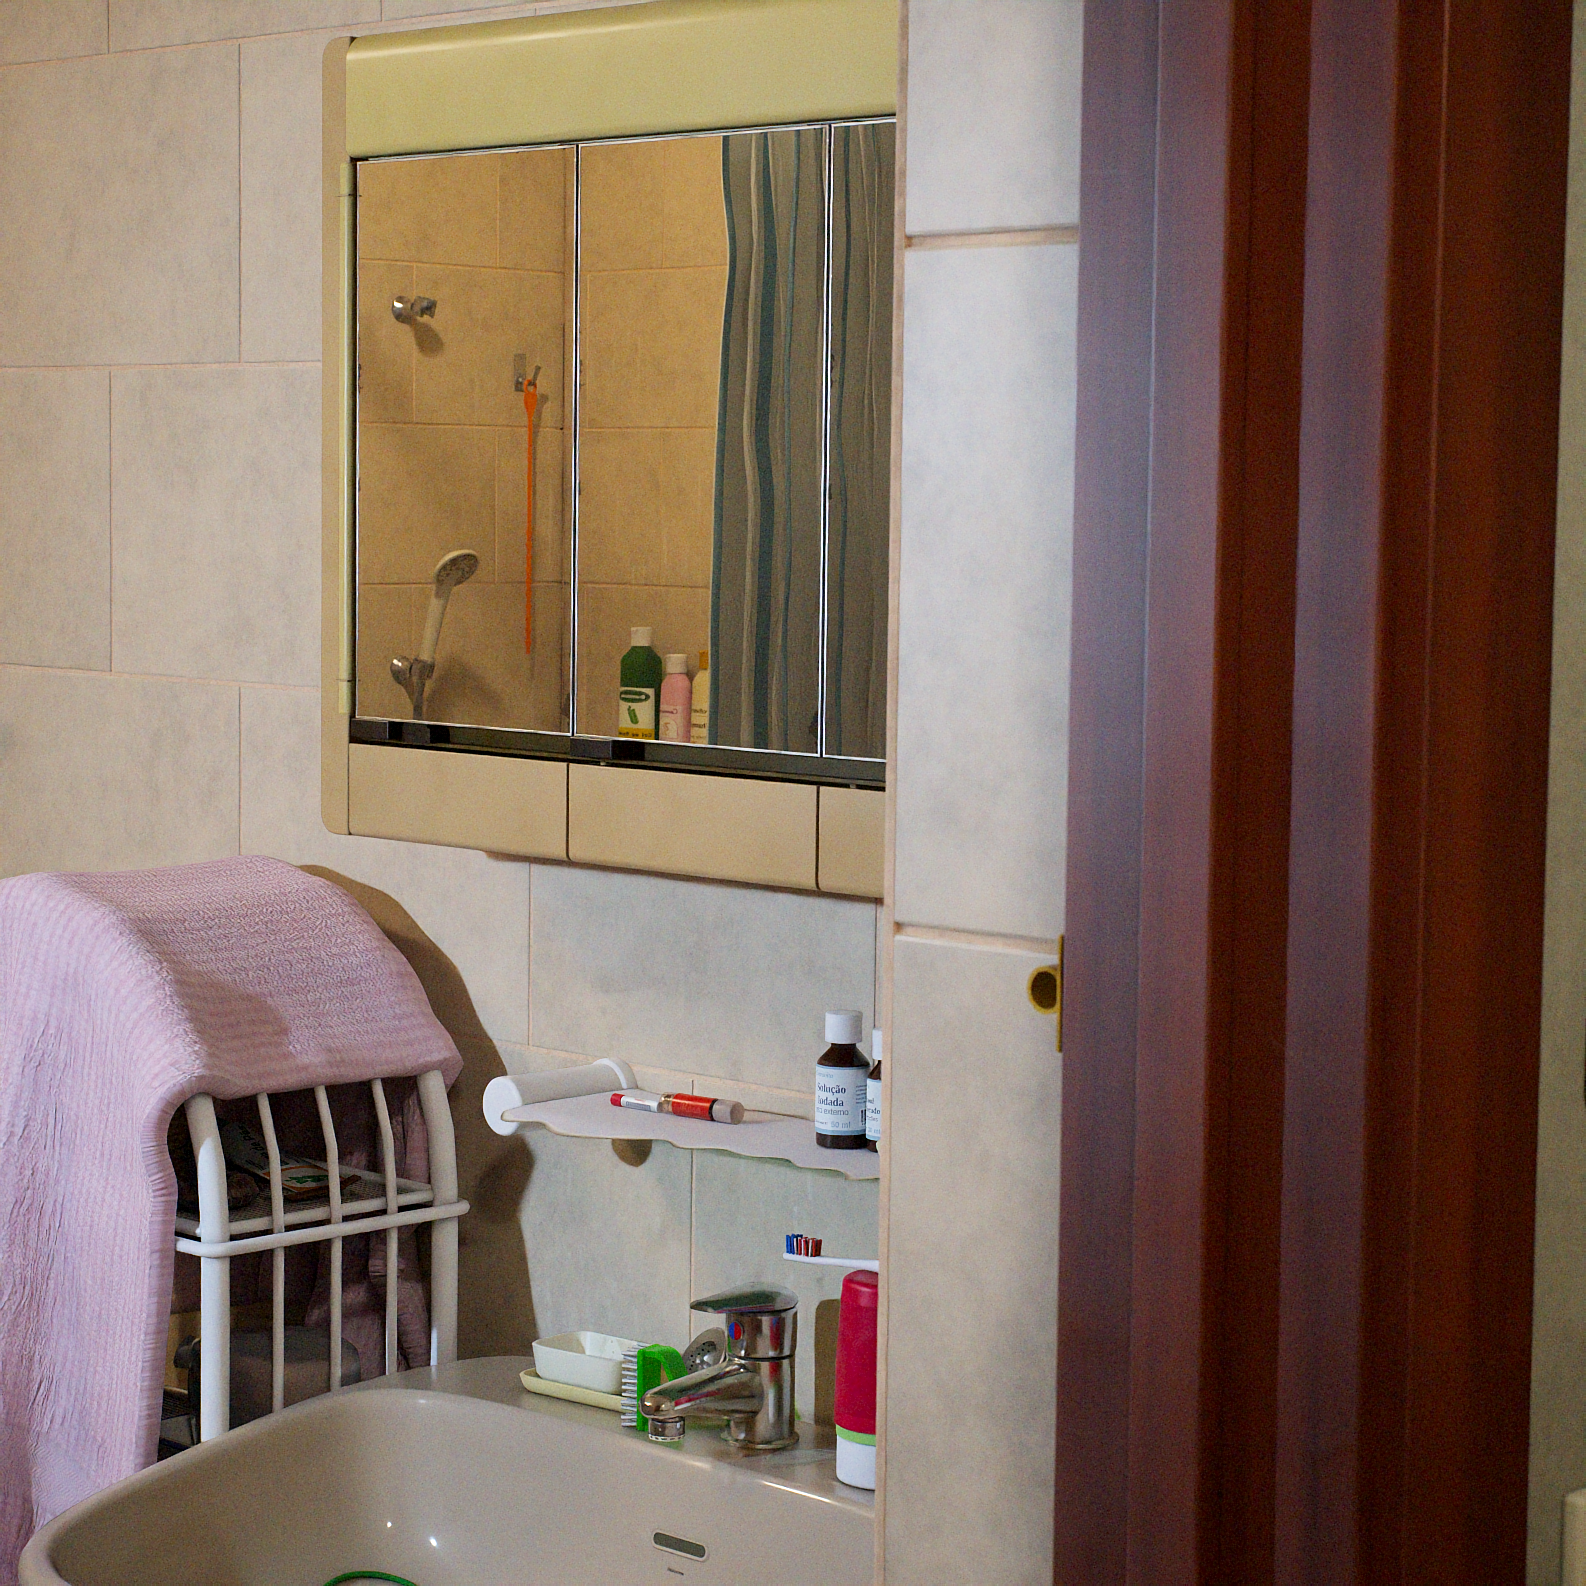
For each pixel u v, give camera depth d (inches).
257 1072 102.29
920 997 53.79
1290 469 43.03
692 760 95.28
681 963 102.83
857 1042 95.12
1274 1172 43.70
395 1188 105.46
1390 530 42.30
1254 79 43.12
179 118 116.89
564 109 95.83
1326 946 43.01
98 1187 103.15
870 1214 98.23
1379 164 41.96
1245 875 43.78
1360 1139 42.81
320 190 112.18
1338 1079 42.99
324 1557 101.11
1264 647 43.42
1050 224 51.36
